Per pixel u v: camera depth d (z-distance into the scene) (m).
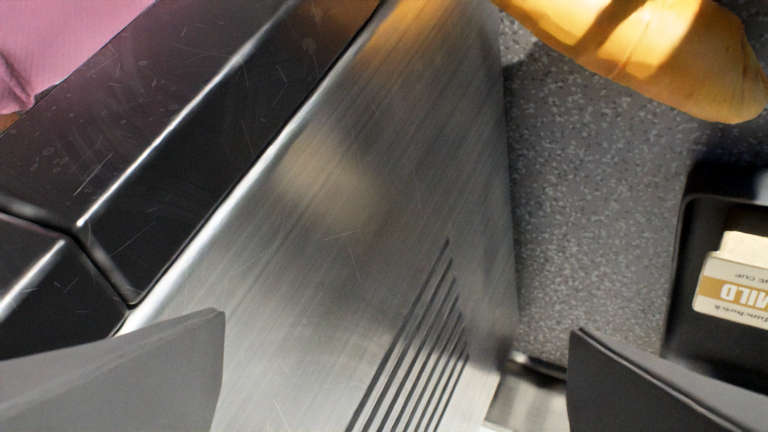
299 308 0.218
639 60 0.278
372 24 0.224
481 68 0.323
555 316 0.526
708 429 0.057
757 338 0.434
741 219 0.355
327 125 0.209
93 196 0.138
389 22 0.230
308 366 0.232
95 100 0.163
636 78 0.285
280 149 0.190
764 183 0.331
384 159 0.250
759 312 0.350
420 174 0.284
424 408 0.357
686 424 0.061
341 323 0.247
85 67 0.175
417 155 0.277
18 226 0.136
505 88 0.381
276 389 0.216
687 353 0.479
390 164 0.255
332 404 0.255
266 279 0.197
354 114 0.222
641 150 0.370
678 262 0.393
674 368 0.072
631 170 0.383
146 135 0.149
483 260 0.398
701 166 0.350
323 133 0.208
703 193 0.336
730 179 0.338
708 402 0.060
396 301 0.290
